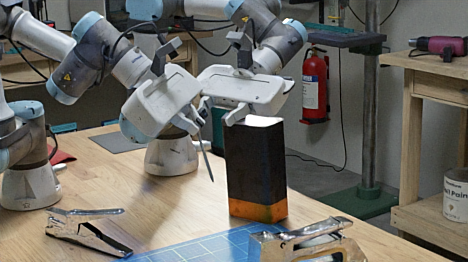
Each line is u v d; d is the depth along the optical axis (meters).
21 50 3.300
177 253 1.186
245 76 1.251
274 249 1.036
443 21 3.343
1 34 1.349
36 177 1.395
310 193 3.780
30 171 1.390
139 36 1.388
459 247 2.757
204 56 4.581
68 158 1.707
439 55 2.782
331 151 4.219
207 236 1.248
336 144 4.169
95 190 1.497
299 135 4.452
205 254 1.179
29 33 1.293
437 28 3.381
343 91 4.031
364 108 3.458
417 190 3.048
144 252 1.193
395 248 1.185
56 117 4.076
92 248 1.214
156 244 1.231
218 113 4.258
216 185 1.505
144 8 1.352
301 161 4.297
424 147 3.594
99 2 3.518
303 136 4.420
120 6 4.035
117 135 1.885
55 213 1.247
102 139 1.853
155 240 1.247
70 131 3.651
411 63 2.702
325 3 4.019
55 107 4.059
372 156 3.509
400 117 3.696
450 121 3.421
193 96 1.222
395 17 3.595
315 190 3.821
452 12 3.289
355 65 3.909
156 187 1.504
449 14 3.306
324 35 3.238
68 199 1.451
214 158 1.681
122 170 1.617
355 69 3.915
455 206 2.818
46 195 1.403
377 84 3.417
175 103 1.166
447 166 3.489
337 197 3.595
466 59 2.687
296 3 3.914
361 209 3.433
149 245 1.228
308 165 4.222
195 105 3.963
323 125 4.237
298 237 1.059
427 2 3.402
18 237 1.275
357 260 1.120
